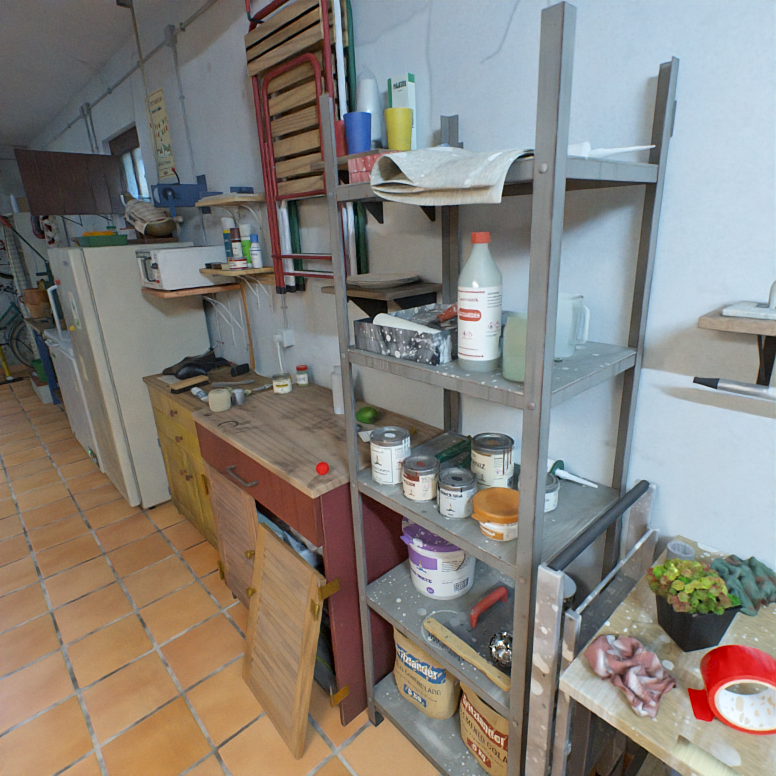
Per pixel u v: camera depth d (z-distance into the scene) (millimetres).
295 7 1371
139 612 1989
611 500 1082
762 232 836
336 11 1338
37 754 1456
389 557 1471
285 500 1348
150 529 2547
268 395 1906
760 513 944
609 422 1128
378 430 1217
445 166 762
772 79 780
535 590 890
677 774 634
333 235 1045
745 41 792
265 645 1554
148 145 2790
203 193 2140
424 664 1328
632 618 840
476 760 1271
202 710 1567
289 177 1725
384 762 1391
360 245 1570
